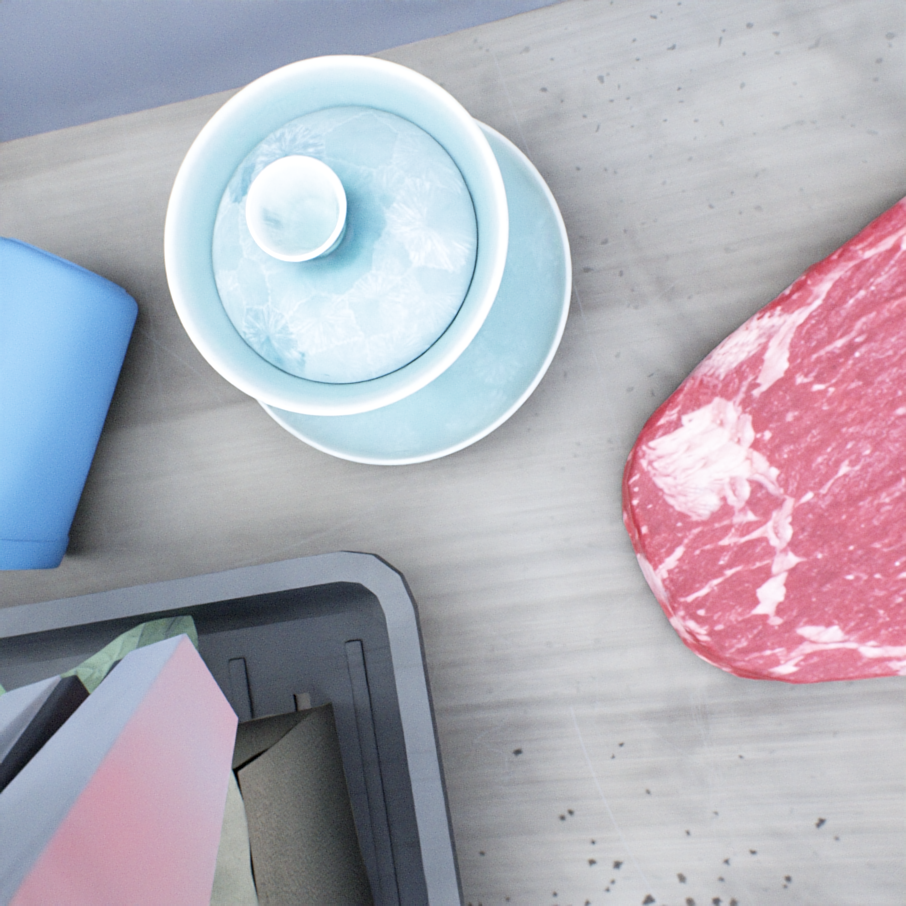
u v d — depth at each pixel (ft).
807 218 0.948
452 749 1.005
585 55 1.003
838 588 0.873
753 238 0.958
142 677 0.277
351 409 0.776
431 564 1.018
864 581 0.868
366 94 0.804
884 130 0.936
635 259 0.983
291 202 0.744
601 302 0.988
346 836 0.981
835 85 0.948
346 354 0.778
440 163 0.778
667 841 0.954
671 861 0.952
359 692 1.019
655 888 0.955
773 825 0.933
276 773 0.851
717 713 0.947
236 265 0.786
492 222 0.765
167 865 0.243
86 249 1.123
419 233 0.753
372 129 0.773
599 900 0.966
